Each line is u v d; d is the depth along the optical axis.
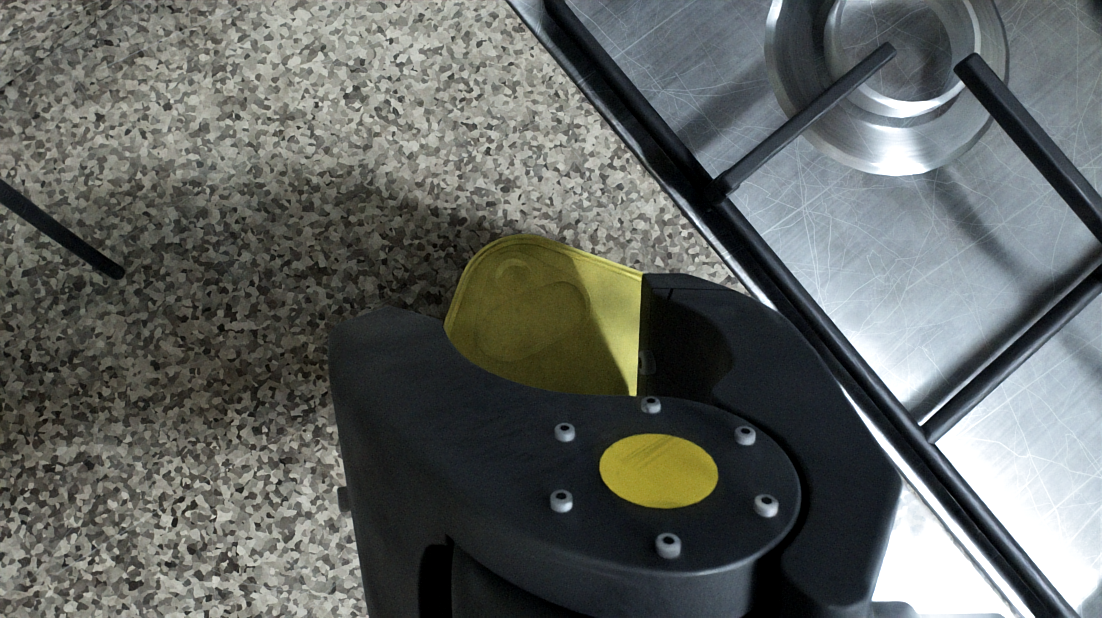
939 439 0.364
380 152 0.334
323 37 0.337
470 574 0.117
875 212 0.372
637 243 0.338
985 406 0.367
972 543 0.360
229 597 0.313
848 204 0.372
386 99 0.337
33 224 0.260
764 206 0.369
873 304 0.368
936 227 0.373
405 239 0.331
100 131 0.327
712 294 0.185
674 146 0.352
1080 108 0.384
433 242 0.332
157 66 0.332
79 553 0.311
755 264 0.366
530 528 0.108
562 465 0.120
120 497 0.314
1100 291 0.359
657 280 0.201
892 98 0.378
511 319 0.250
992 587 0.334
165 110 0.330
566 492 0.112
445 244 0.332
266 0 0.337
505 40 0.343
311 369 0.324
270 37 0.336
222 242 0.326
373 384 0.145
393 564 0.146
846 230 0.370
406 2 0.341
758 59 0.376
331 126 0.334
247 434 0.320
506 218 0.335
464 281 0.250
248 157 0.330
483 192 0.335
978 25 0.365
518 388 0.140
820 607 0.096
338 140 0.334
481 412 0.134
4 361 0.316
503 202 0.336
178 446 0.317
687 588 0.102
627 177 0.340
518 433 0.128
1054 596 0.343
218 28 0.335
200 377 0.321
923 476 0.361
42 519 0.311
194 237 0.326
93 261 0.298
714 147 0.370
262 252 0.327
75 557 0.311
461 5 0.343
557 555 0.105
